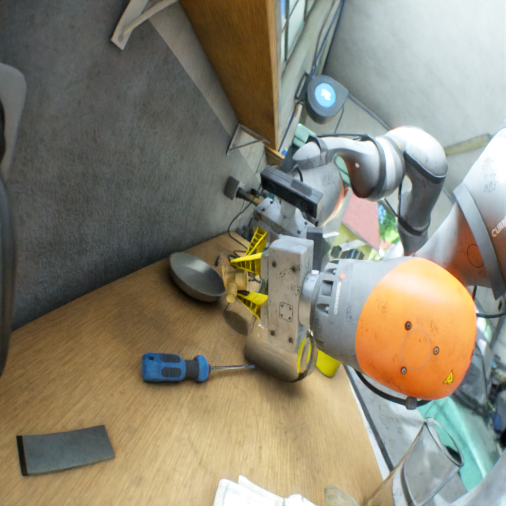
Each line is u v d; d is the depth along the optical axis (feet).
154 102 0.918
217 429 0.765
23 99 0.224
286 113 5.364
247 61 0.980
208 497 0.508
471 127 6.197
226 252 2.932
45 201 0.516
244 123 2.160
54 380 0.458
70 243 0.717
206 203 2.380
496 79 3.094
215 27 0.797
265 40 0.743
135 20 0.496
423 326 0.491
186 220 2.011
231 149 2.304
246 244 4.111
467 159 8.022
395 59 7.392
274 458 0.766
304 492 0.661
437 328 0.461
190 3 0.670
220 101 1.631
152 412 0.659
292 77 4.341
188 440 0.654
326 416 1.168
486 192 0.400
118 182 0.917
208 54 1.091
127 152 0.894
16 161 0.337
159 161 1.202
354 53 9.120
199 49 1.031
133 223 1.184
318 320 0.735
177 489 0.480
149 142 1.029
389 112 11.280
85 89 0.510
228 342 1.324
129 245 1.224
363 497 0.694
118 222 1.034
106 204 0.886
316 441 0.951
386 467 1.062
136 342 0.878
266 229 1.261
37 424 0.310
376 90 10.479
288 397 1.170
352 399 1.477
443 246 0.696
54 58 0.330
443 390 0.444
